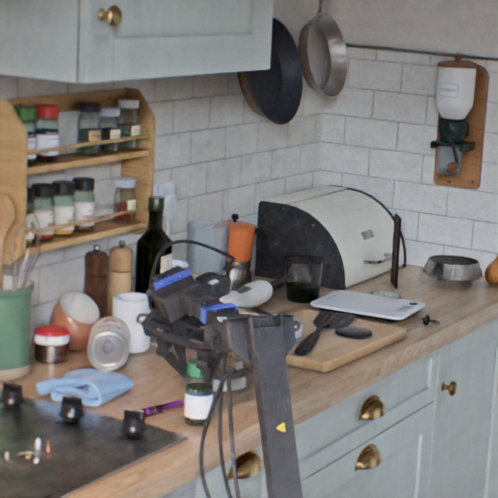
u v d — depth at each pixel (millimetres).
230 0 2717
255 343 1906
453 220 3701
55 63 2360
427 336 3056
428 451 3254
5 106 2616
